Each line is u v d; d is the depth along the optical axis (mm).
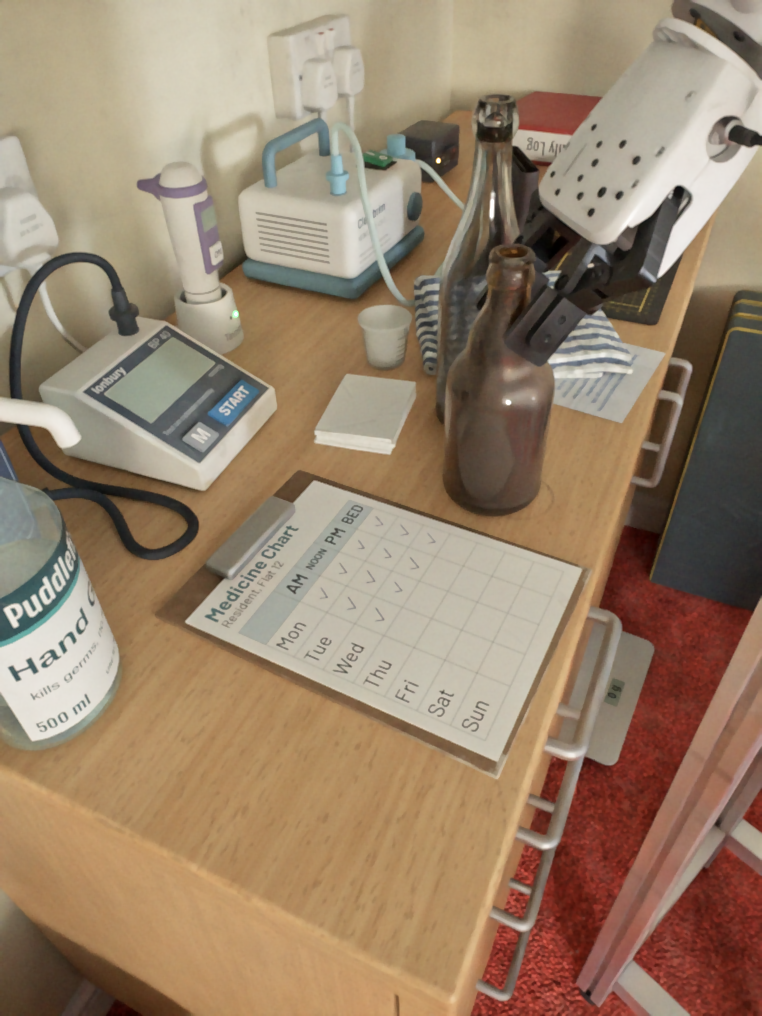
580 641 952
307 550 486
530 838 556
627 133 381
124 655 431
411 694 401
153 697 409
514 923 667
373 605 449
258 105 830
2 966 816
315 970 404
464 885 330
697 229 381
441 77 1272
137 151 684
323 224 715
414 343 695
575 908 1115
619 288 382
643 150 368
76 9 585
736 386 1245
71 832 450
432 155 1002
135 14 640
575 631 435
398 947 312
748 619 1520
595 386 629
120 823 356
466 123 1250
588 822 1214
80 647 366
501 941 1085
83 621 365
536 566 469
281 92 843
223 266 850
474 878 332
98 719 399
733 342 1202
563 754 466
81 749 386
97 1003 999
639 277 367
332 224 710
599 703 492
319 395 632
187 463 522
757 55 358
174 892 432
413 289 780
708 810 627
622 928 858
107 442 541
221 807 360
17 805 469
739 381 1238
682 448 1569
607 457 557
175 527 513
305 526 503
